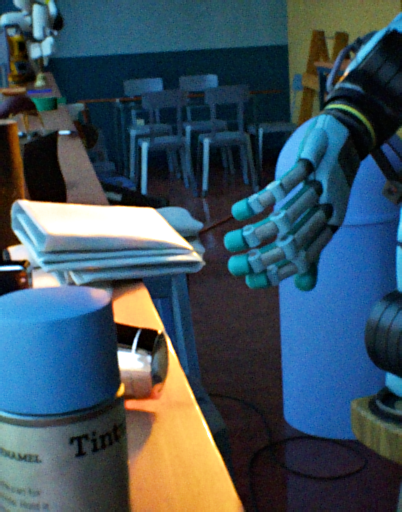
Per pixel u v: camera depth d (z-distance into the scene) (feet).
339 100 3.103
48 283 4.374
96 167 14.886
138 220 4.582
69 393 1.551
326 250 10.717
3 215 4.641
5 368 1.555
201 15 31.149
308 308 10.981
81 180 7.131
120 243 4.306
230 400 12.447
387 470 10.362
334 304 10.823
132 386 2.848
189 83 30.404
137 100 28.616
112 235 4.297
